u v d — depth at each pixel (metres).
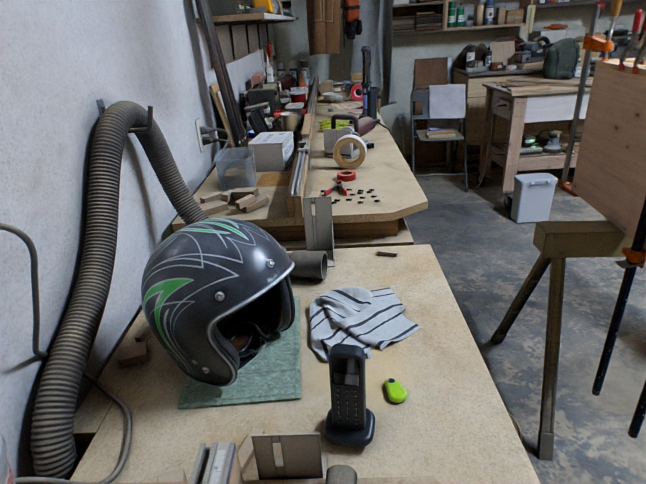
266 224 1.229
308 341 0.883
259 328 0.868
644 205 1.239
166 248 0.730
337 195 1.350
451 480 0.601
